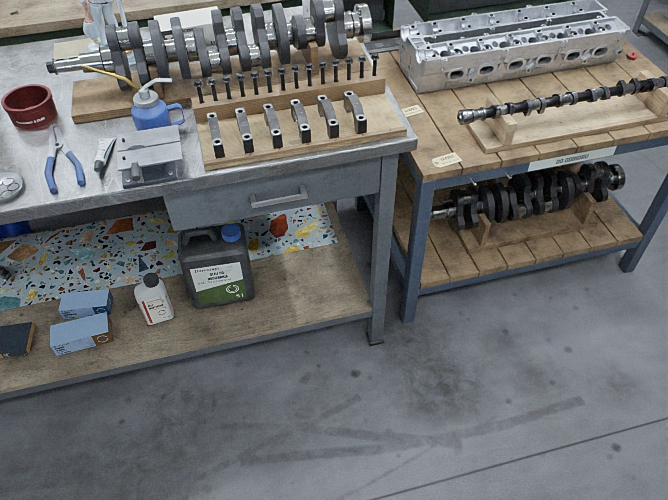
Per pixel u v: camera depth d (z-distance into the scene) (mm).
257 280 1875
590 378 1852
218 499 1620
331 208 2089
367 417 1775
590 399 1805
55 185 1201
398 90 1763
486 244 1936
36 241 1999
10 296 1844
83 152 1284
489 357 1907
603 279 2115
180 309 1803
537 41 1758
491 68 1732
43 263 1933
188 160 1262
